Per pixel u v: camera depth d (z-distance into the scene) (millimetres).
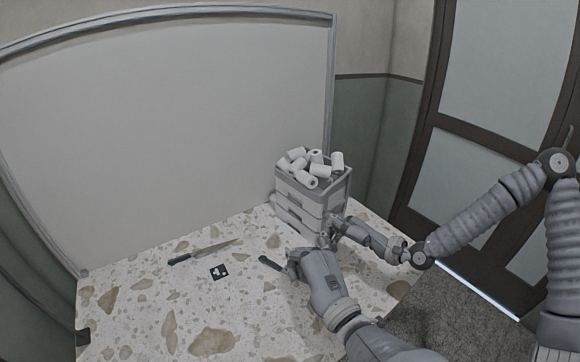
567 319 175
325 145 1119
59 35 332
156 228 781
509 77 803
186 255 740
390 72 1369
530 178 331
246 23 653
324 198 723
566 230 239
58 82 395
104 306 544
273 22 703
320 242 624
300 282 708
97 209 604
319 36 839
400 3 1103
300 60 844
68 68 400
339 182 753
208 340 518
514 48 724
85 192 559
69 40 370
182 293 645
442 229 479
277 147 977
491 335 894
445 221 1391
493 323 958
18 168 383
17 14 262
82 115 476
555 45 538
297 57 829
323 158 869
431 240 488
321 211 752
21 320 339
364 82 1273
